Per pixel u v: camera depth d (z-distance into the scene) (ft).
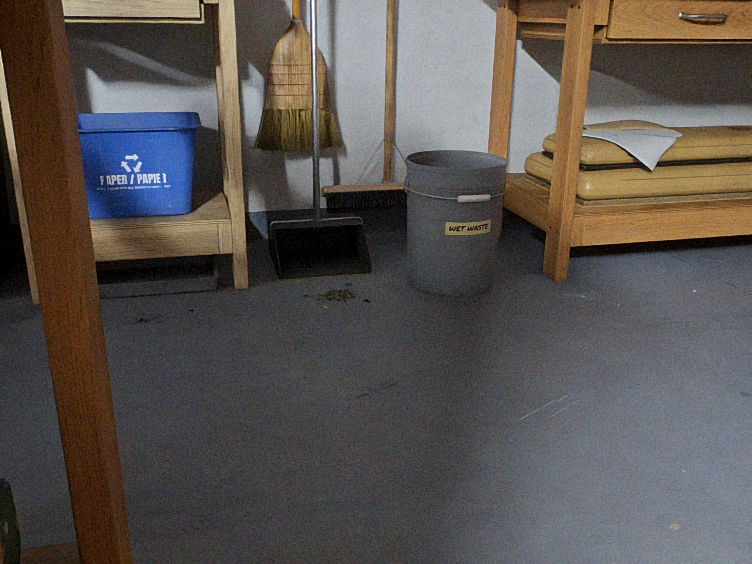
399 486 4.174
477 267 6.896
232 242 6.885
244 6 7.717
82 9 5.917
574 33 6.630
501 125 8.347
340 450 4.506
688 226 7.504
